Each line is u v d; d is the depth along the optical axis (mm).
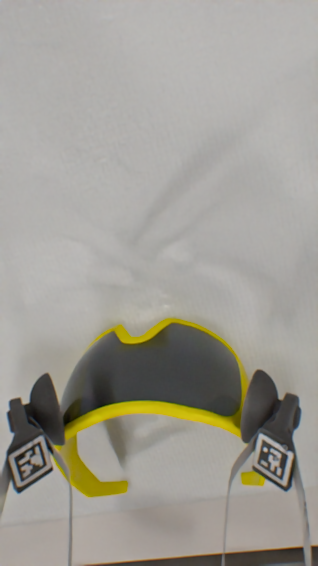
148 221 271
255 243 271
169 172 257
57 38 233
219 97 238
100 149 255
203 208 264
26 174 265
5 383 335
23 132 255
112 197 267
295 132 242
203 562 1464
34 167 263
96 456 358
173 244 276
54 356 320
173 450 348
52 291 298
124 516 386
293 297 284
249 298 287
